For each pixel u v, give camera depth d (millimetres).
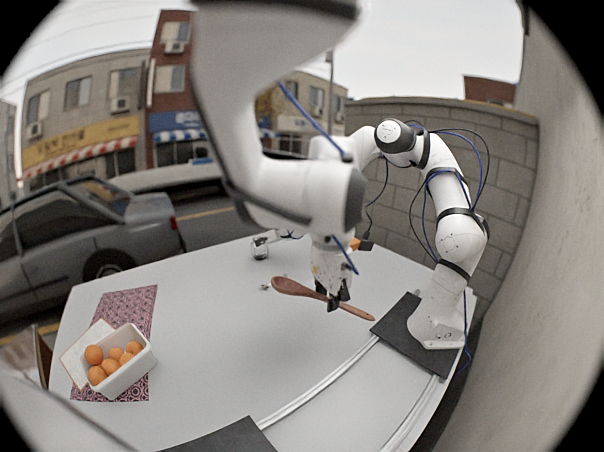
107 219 1467
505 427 146
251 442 267
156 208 1945
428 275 875
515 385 231
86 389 255
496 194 874
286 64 89
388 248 1726
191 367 440
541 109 348
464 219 342
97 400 246
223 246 1107
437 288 456
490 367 482
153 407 304
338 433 304
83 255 1308
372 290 785
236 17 55
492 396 318
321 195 219
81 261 1299
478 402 382
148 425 256
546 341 191
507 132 669
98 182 1984
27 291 796
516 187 734
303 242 1187
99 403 244
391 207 1607
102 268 1477
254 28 62
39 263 924
